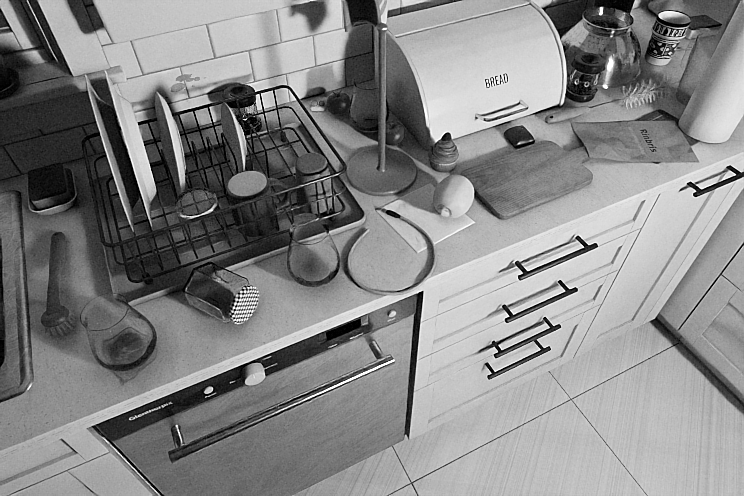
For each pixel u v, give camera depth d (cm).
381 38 90.4
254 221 92.7
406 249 98.6
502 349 140.4
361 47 129.5
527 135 118.7
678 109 127.7
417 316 110.6
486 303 117.7
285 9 114.8
